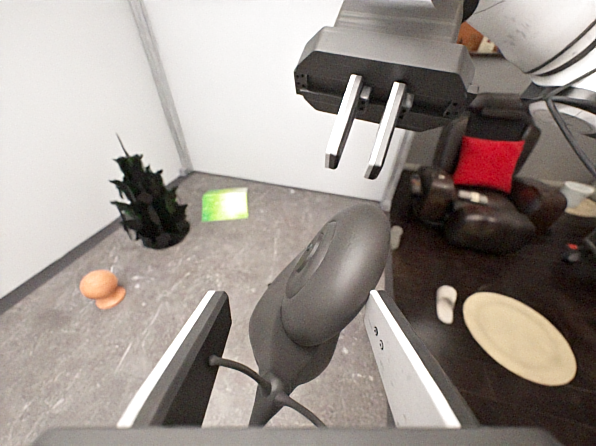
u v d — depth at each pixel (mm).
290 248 647
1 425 348
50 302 507
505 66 2016
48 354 425
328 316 100
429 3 150
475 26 253
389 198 798
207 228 708
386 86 156
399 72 144
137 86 725
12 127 483
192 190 878
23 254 539
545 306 1385
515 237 1536
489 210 1580
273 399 93
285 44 632
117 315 486
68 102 565
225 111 803
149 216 569
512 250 1611
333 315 99
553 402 1018
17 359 418
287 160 853
